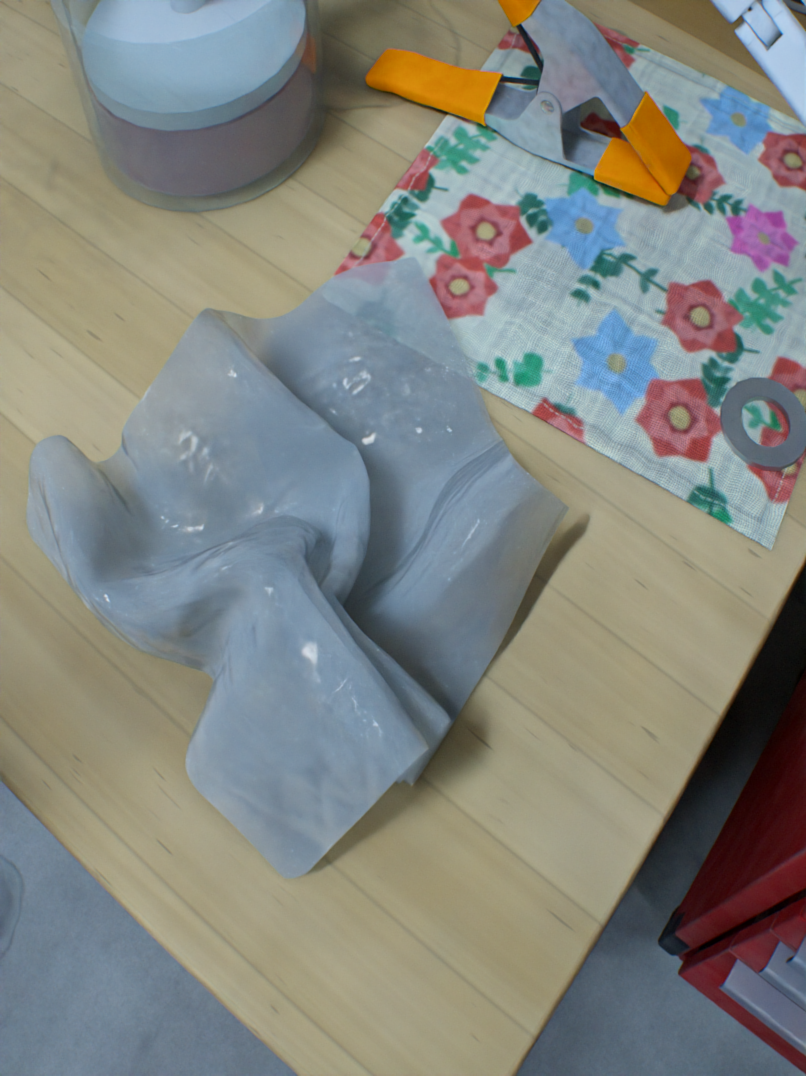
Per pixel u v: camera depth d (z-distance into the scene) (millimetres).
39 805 349
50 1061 1124
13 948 1178
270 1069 1123
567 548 385
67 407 415
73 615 377
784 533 386
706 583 379
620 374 415
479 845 342
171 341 427
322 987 324
